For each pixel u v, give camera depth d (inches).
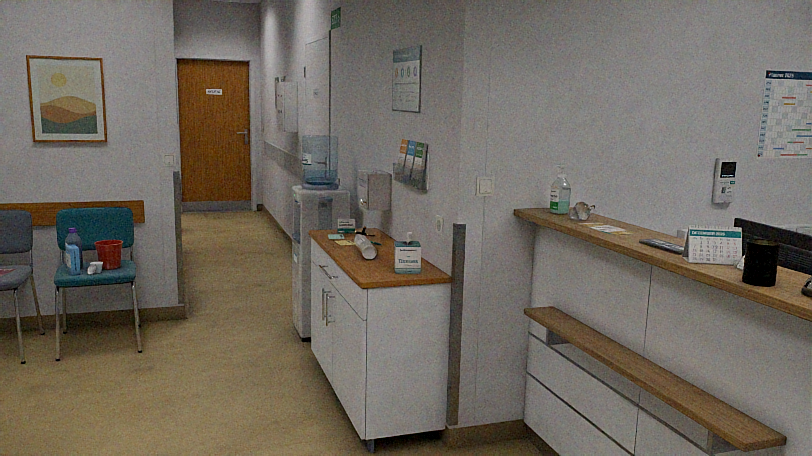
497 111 114.49
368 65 163.84
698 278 77.14
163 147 181.45
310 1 226.74
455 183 116.07
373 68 159.93
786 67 131.52
